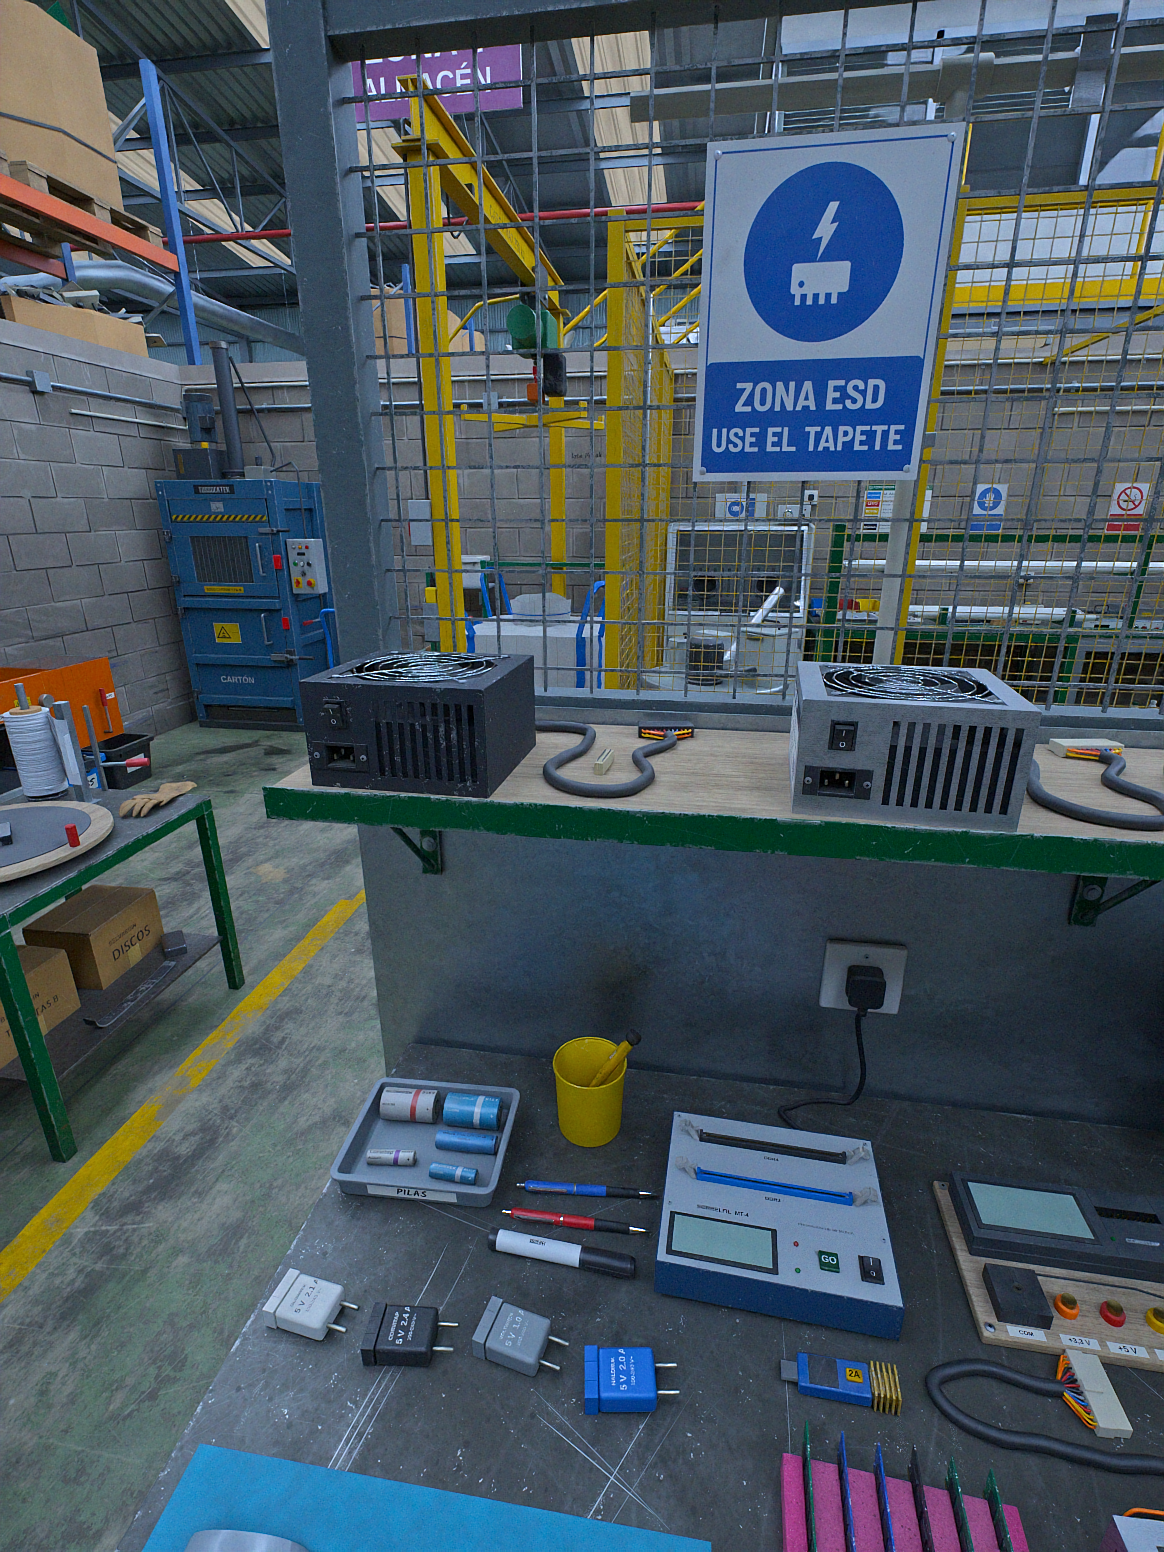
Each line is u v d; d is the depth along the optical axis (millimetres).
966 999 804
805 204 610
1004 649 704
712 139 611
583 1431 547
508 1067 905
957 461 662
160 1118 1988
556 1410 560
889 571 736
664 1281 631
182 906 3053
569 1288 648
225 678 5404
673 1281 629
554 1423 552
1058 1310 616
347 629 786
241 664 5295
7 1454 1281
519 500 5288
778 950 822
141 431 5066
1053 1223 664
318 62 620
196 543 5318
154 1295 1540
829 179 602
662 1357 595
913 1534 477
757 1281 609
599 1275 659
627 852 813
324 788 590
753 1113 835
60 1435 1307
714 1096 859
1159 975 759
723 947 833
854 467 669
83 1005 2108
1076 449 4623
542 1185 736
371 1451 536
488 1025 926
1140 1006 773
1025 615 2514
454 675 581
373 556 754
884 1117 829
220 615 5243
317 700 570
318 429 721
